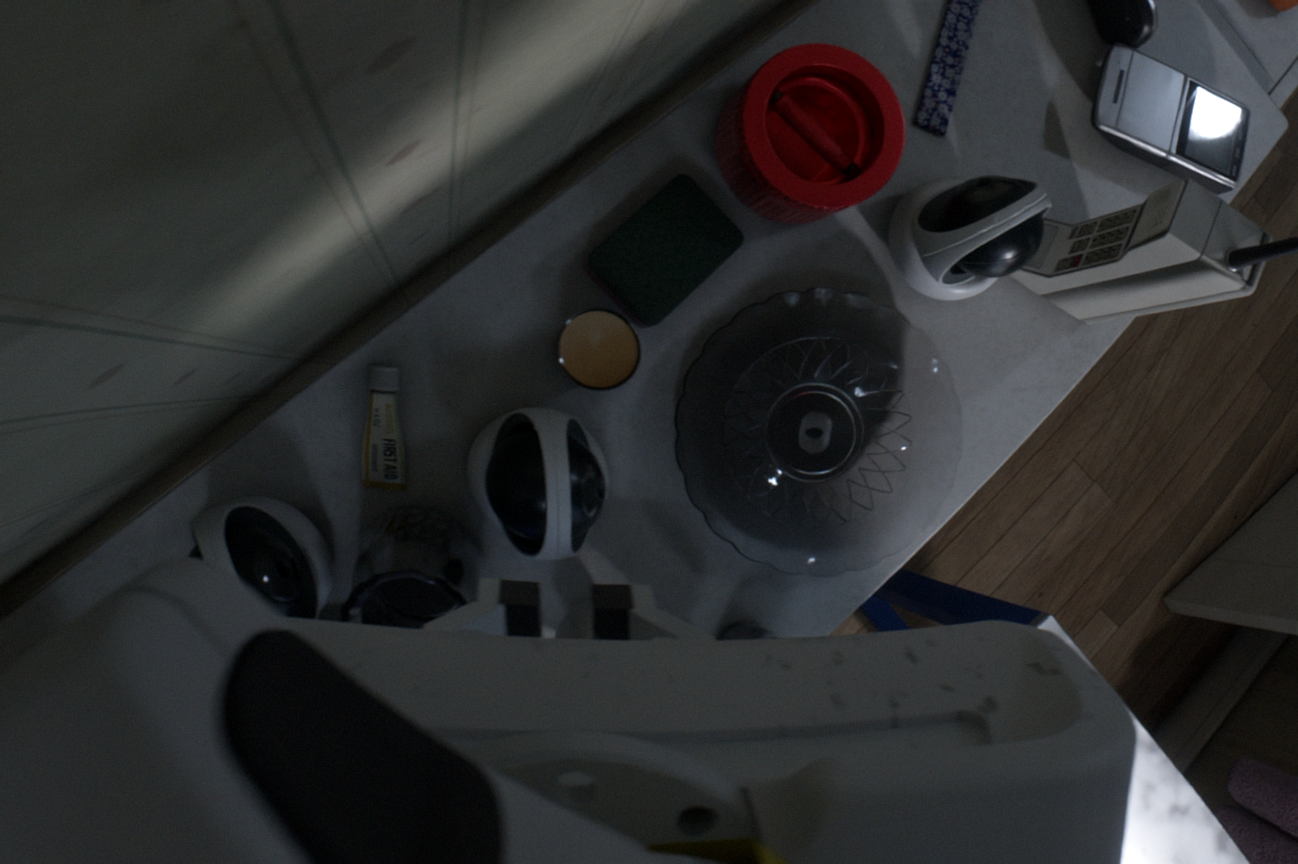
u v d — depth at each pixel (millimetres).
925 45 821
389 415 581
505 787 84
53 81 118
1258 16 985
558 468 514
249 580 434
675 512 637
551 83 414
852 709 162
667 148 722
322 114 228
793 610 637
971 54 833
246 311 346
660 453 648
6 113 114
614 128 755
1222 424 1704
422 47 244
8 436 236
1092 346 783
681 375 672
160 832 60
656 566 619
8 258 148
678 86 824
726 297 701
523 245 665
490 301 644
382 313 717
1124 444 1628
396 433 583
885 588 1044
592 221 687
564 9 320
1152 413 1667
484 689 155
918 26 825
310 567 501
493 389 625
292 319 441
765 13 802
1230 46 933
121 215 176
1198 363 1729
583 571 601
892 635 194
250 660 72
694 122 736
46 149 130
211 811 60
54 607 475
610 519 620
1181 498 1628
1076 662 175
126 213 177
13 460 262
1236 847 765
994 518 1510
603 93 550
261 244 283
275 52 176
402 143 313
